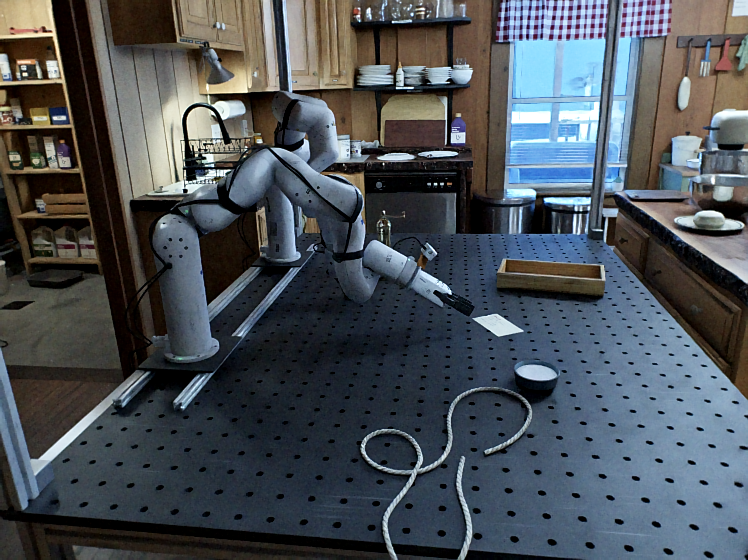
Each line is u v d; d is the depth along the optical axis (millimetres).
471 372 1256
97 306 4003
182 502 891
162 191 2822
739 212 2022
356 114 4255
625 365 1263
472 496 883
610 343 1369
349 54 3836
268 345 1419
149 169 2894
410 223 3799
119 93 2625
